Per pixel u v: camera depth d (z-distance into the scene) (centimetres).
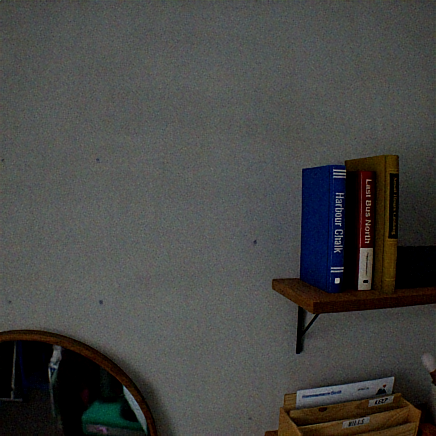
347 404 83.4
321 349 91.3
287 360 90.1
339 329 91.7
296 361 90.4
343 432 79.8
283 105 86.6
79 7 78.5
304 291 75.9
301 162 87.9
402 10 90.3
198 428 87.7
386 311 93.5
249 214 86.7
